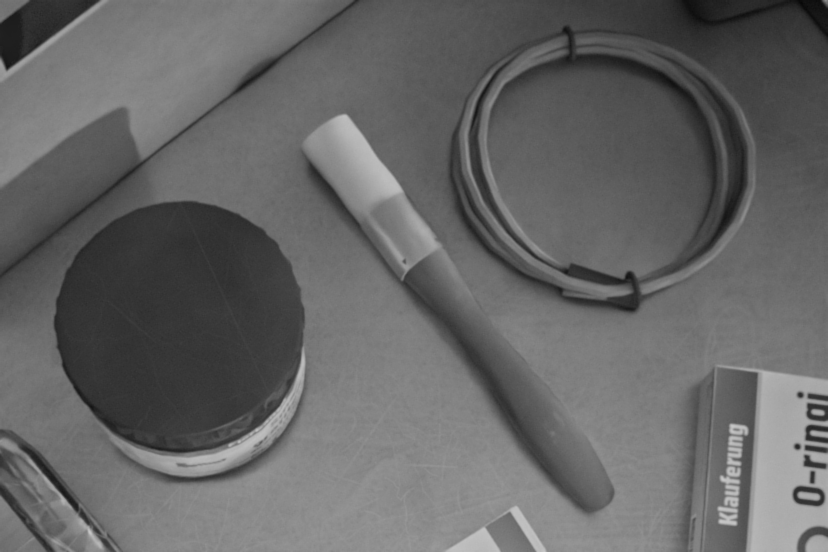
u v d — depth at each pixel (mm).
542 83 752
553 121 749
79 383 631
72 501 630
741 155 738
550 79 752
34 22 565
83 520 628
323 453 722
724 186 733
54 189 699
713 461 693
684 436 726
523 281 736
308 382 727
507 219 728
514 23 757
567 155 746
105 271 639
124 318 636
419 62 753
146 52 650
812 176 747
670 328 734
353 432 723
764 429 696
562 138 748
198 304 637
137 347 634
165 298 637
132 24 620
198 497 718
